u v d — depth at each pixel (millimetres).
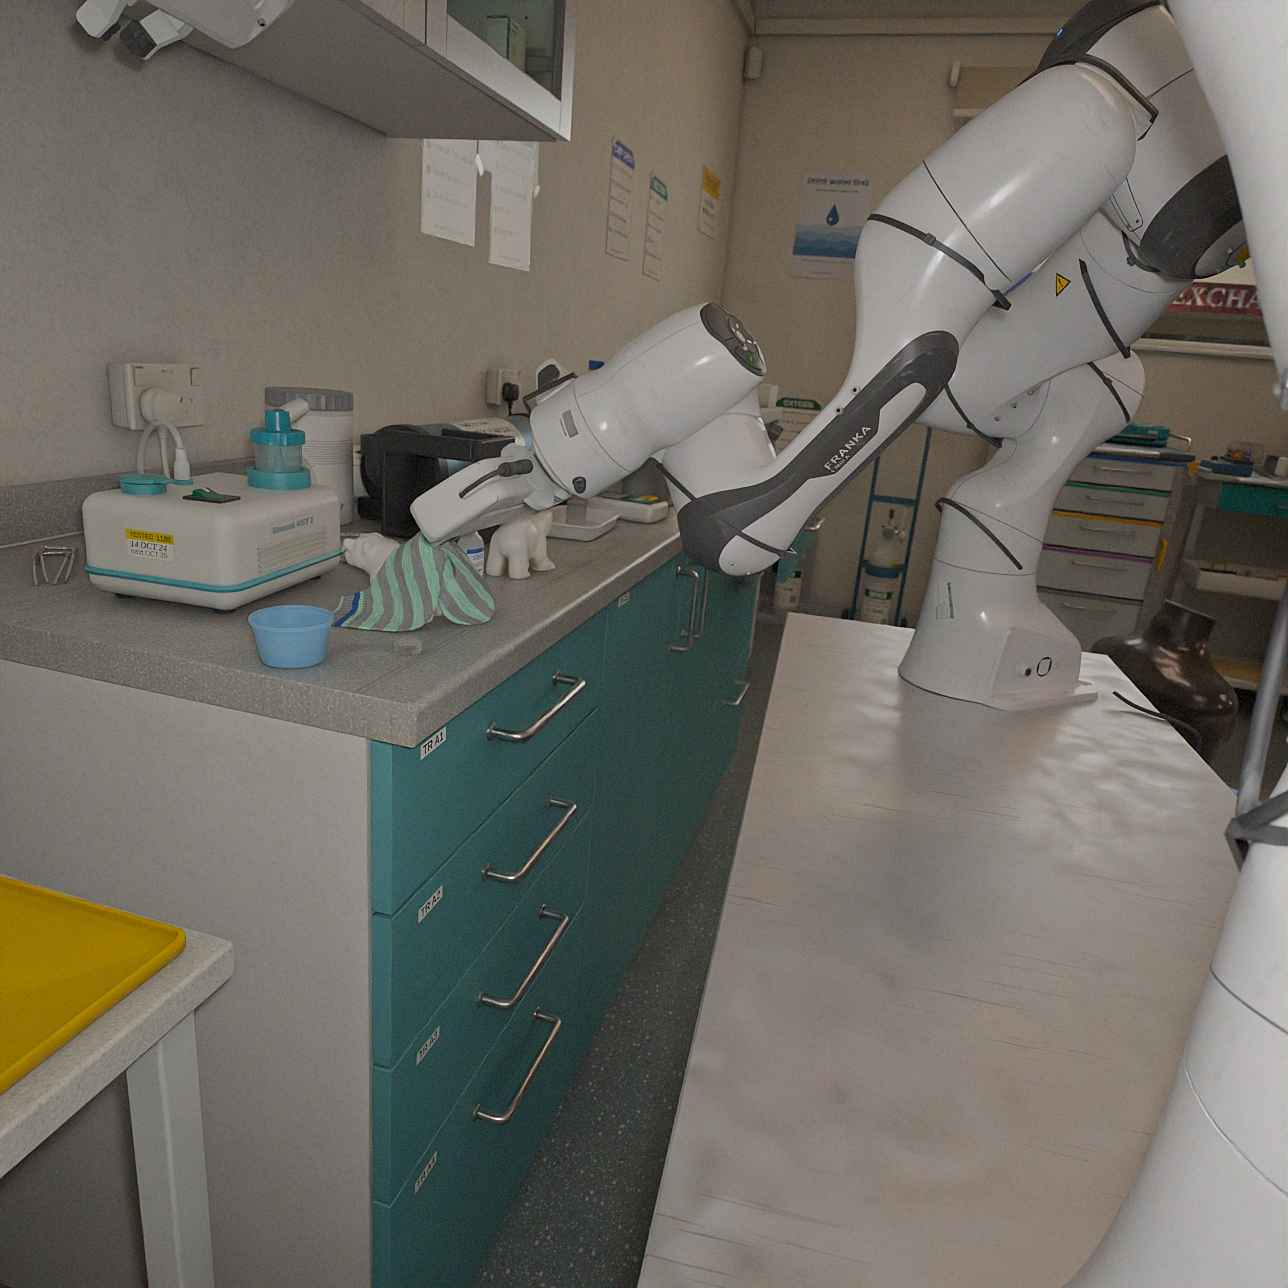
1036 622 993
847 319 3919
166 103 1071
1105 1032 499
